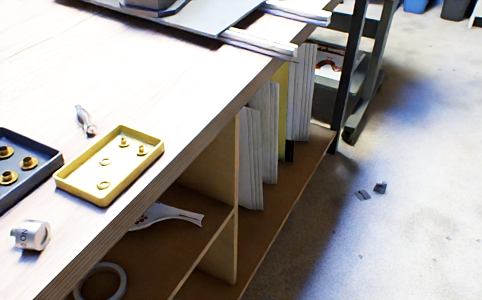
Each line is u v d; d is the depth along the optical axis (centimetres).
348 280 139.7
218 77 64.9
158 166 49.5
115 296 82.1
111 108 58.1
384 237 153.3
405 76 239.1
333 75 195.9
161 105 58.9
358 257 146.5
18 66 65.8
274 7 81.9
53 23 77.6
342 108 171.3
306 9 80.2
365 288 137.6
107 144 51.8
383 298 135.1
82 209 44.3
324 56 209.5
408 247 150.2
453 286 139.0
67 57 68.4
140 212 47.9
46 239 40.8
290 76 134.3
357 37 151.9
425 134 199.4
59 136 53.3
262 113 130.5
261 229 138.5
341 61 206.0
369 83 196.6
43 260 39.6
